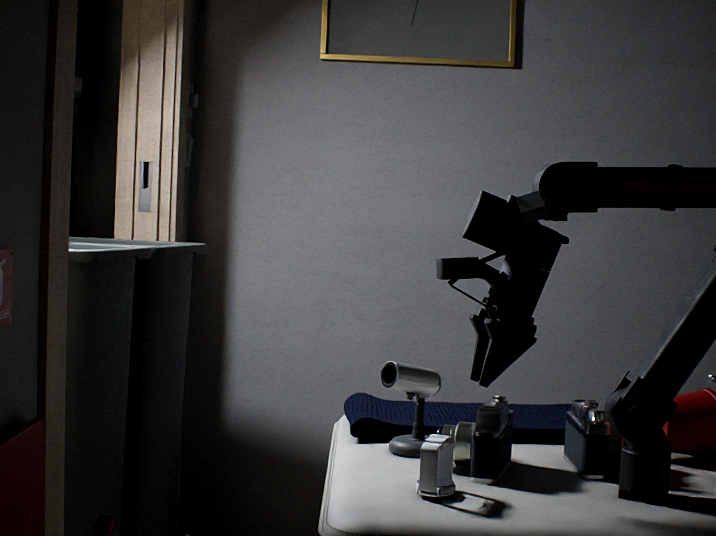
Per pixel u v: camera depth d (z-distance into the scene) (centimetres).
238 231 279.1
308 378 280.7
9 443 132.8
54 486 158.6
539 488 132.7
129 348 207.7
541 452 153.3
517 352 124.9
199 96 277.5
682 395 150.5
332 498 130.1
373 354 280.0
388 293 279.1
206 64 277.0
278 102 277.1
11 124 137.0
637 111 275.3
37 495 145.4
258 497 282.7
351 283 279.2
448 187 277.4
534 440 159.6
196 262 279.7
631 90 275.1
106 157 338.9
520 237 126.4
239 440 282.0
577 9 274.3
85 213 339.9
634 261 277.3
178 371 230.5
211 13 276.3
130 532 219.9
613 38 274.4
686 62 274.4
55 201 154.0
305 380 280.8
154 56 250.9
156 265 216.8
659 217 276.6
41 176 151.2
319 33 276.0
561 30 274.6
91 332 191.8
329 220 278.5
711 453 148.9
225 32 276.5
